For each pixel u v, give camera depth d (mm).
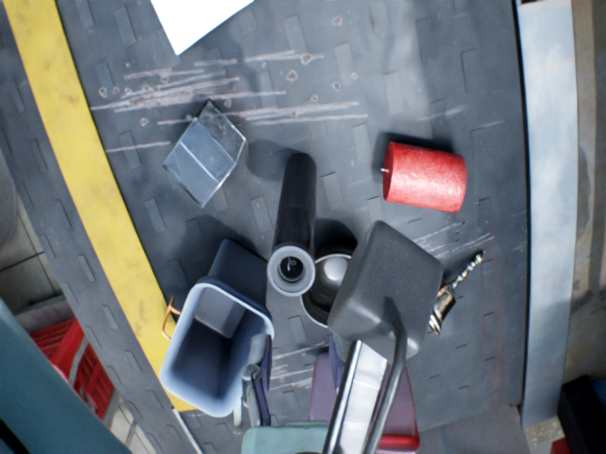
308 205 526
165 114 614
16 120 634
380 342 112
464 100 588
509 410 1347
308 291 674
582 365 807
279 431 168
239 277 636
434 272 113
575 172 622
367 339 114
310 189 561
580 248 682
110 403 1395
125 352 839
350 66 576
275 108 606
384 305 107
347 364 122
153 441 1008
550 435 2039
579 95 568
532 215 660
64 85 587
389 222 677
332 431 122
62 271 790
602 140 594
